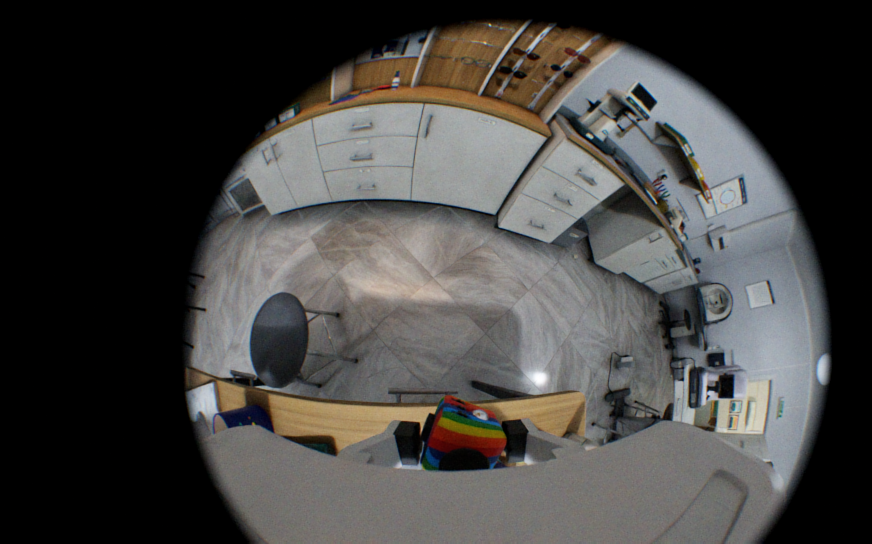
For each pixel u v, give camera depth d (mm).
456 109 323
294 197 375
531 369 1182
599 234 1430
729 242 891
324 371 663
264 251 398
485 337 1077
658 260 1407
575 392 349
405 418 219
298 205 455
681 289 2339
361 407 194
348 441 175
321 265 674
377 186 666
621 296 1802
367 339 795
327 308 696
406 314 899
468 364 1016
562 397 333
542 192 790
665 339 2395
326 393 653
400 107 230
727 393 566
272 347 260
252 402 88
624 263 1446
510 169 723
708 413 2208
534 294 1263
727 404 2918
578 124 401
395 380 839
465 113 354
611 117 313
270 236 409
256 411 84
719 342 1697
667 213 806
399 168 595
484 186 846
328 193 532
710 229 973
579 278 1502
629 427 1228
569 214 949
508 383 1104
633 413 1701
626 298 1854
